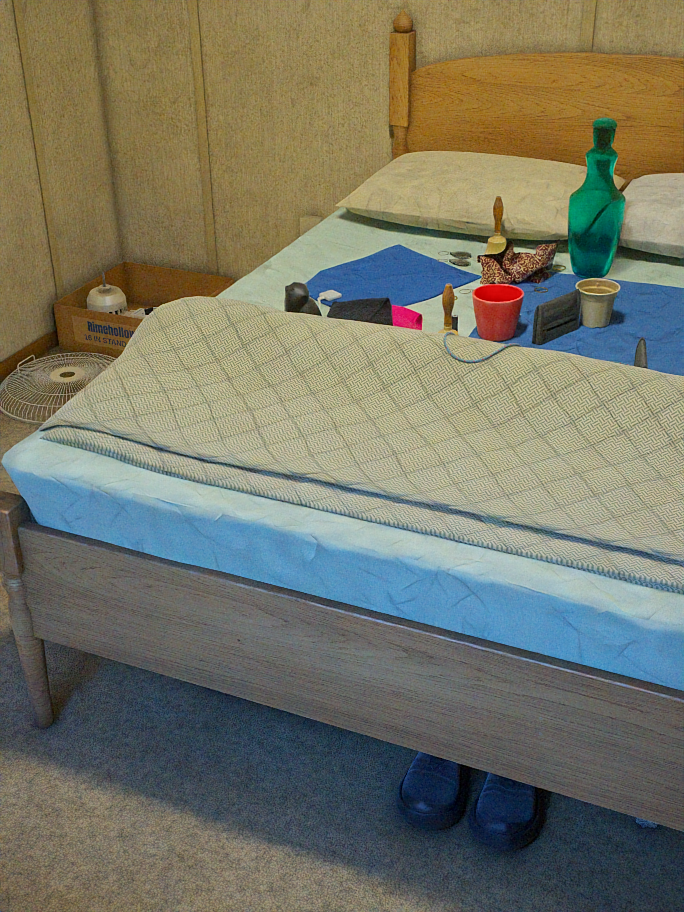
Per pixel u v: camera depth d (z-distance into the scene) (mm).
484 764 1921
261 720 2375
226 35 3652
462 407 2142
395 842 2101
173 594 2035
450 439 2080
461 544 1853
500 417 2113
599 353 2473
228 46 3666
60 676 2501
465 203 3004
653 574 1755
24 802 2198
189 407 2200
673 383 2068
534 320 2490
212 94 3765
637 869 2045
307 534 1853
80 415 2153
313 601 1915
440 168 3160
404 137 3517
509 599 1752
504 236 3003
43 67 3635
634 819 2141
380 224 3190
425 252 3011
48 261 3835
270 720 2375
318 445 2077
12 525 2107
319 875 2041
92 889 2025
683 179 3054
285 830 2128
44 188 3738
